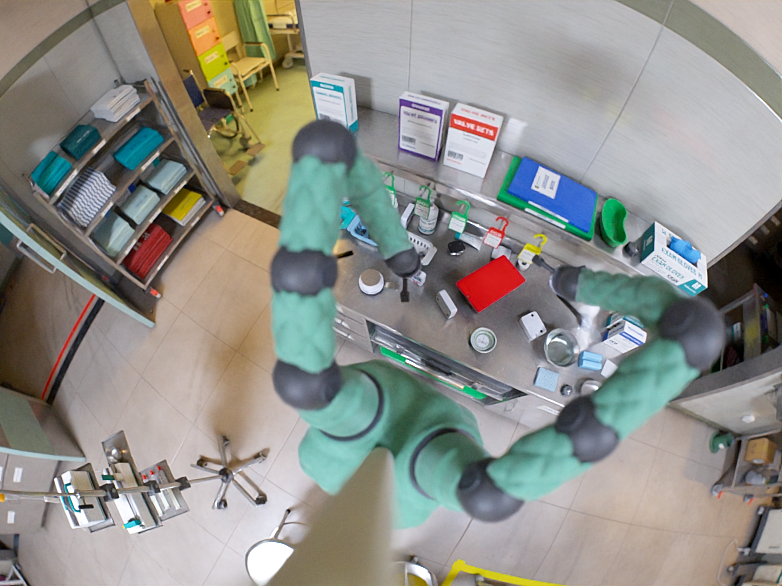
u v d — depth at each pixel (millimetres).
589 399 361
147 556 1254
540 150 868
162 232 2019
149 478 1078
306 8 745
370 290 1192
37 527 971
